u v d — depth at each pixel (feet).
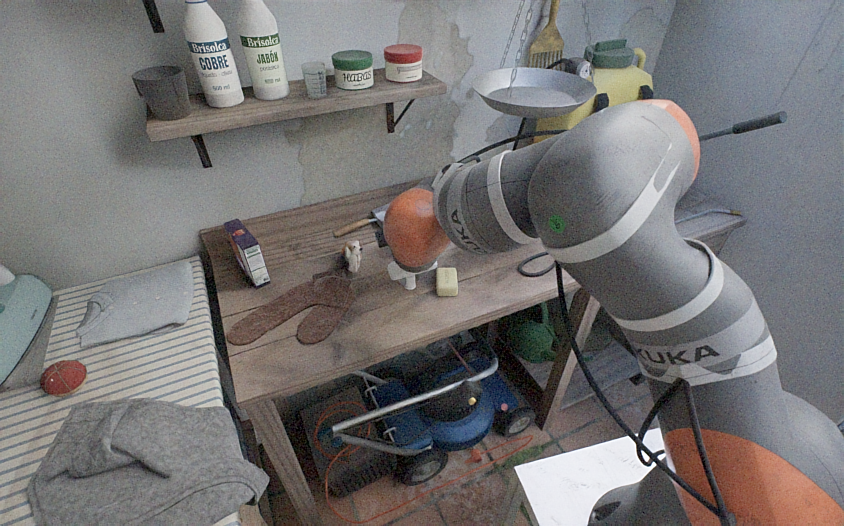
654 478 2.231
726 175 4.394
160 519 2.086
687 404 1.503
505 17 3.698
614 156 1.274
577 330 4.249
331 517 4.788
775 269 4.230
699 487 1.572
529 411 5.264
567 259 1.418
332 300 3.297
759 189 4.153
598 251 1.323
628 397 5.923
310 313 3.237
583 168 1.282
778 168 3.957
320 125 3.572
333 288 3.341
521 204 1.809
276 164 3.618
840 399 4.042
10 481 2.262
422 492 4.985
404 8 3.304
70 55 2.654
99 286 3.416
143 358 2.871
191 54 2.649
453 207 1.977
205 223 3.664
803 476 1.447
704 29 4.186
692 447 1.573
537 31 3.906
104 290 3.347
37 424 2.510
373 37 3.340
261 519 3.536
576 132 1.392
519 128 4.267
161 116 2.639
